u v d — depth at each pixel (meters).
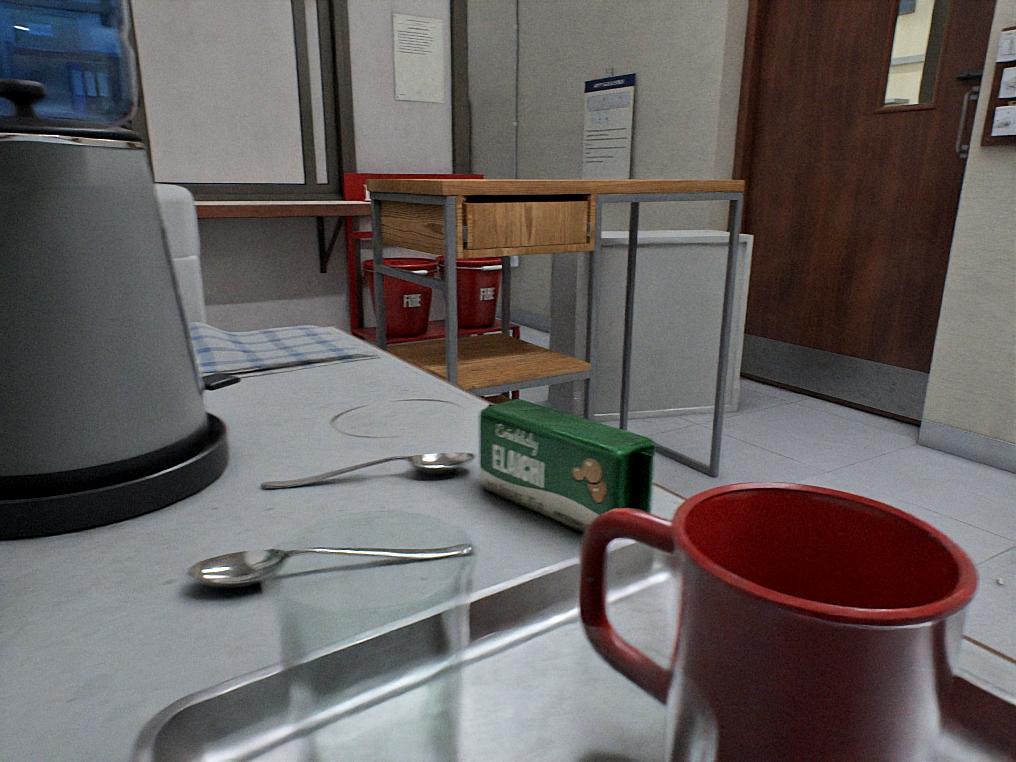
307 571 0.379
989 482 2.536
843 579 0.249
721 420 2.497
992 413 2.657
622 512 0.253
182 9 2.414
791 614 0.184
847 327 3.289
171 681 0.298
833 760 0.192
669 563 0.372
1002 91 2.447
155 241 0.456
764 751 0.198
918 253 2.989
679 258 3.040
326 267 2.858
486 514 0.443
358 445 0.555
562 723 0.273
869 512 0.239
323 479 0.493
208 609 0.347
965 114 2.738
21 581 0.371
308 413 0.629
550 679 0.296
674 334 3.125
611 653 0.266
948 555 0.212
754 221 3.628
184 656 0.313
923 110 2.905
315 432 0.583
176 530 0.423
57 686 0.296
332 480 0.492
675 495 0.473
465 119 3.004
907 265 3.032
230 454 0.536
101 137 0.426
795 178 3.408
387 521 0.434
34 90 0.420
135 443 0.441
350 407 0.646
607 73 4.034
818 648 0.184
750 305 3.715
